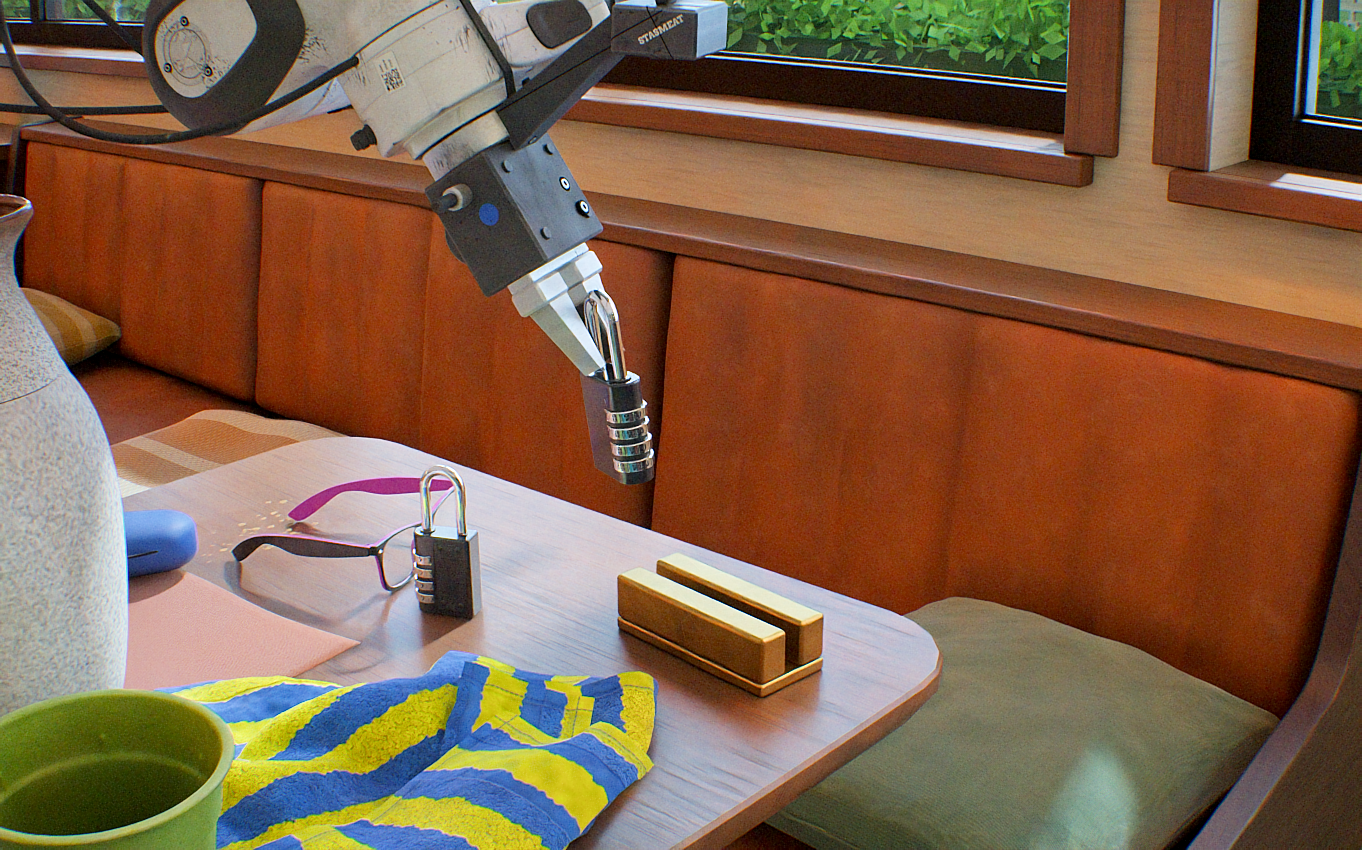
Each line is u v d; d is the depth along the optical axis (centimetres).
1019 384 142.3
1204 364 131.8
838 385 156.7
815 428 158.3
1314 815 125.4
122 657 73.6
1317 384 125.3
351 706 78.2
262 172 217.3
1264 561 128.8
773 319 160.3
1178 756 116.2
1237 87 142.9
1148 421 134.4
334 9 72.8
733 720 84.3
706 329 166.3
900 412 150.9
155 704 63.3
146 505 113.5
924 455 150.2
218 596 98.5
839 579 159.0
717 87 190.0
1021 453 142.9
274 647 91.8
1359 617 122.1
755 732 83.0
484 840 67.7
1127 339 136.1
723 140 178.6
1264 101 145.4
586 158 193.6
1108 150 145.9
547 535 108.7
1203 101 138.2
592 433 79.2
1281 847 118.9
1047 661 125.8
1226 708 123.9
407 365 199.5
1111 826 108.9
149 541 98.6
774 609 89.2
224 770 58.0
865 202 167.8
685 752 81.1
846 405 156.3
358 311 205.6
